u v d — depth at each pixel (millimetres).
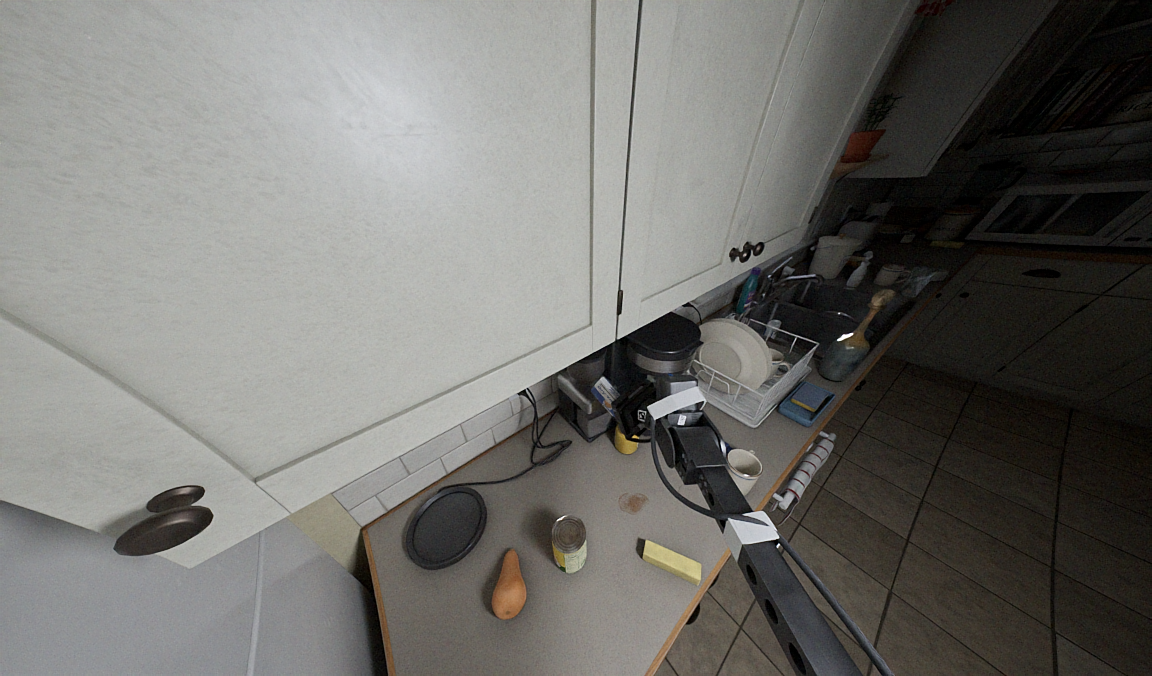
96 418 235
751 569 338
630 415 576
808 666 262
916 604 1450
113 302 221
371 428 350
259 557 494
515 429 1014
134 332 230
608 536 763
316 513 714
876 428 2165
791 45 527
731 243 707
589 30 323
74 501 249
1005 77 1548
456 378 399
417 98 260
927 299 1678
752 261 829
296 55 219
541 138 335
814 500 1770
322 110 233
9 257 201
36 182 195
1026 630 1429
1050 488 1885
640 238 498
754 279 1517
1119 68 2006
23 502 239
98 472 248
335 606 629
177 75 201
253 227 236
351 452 347
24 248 201
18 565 281
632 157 415
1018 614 1463
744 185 632
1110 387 2159
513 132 315
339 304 285
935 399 2379
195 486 279
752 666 1275
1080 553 1657
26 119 188
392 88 249
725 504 369
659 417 493
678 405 488
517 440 996
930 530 1677
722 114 505
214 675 365
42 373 217
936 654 1344
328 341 293
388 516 819
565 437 1002
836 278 1927
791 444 970
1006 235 2181
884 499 1785
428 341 353
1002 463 1987
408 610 669
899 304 1663
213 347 252
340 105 237
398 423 366
